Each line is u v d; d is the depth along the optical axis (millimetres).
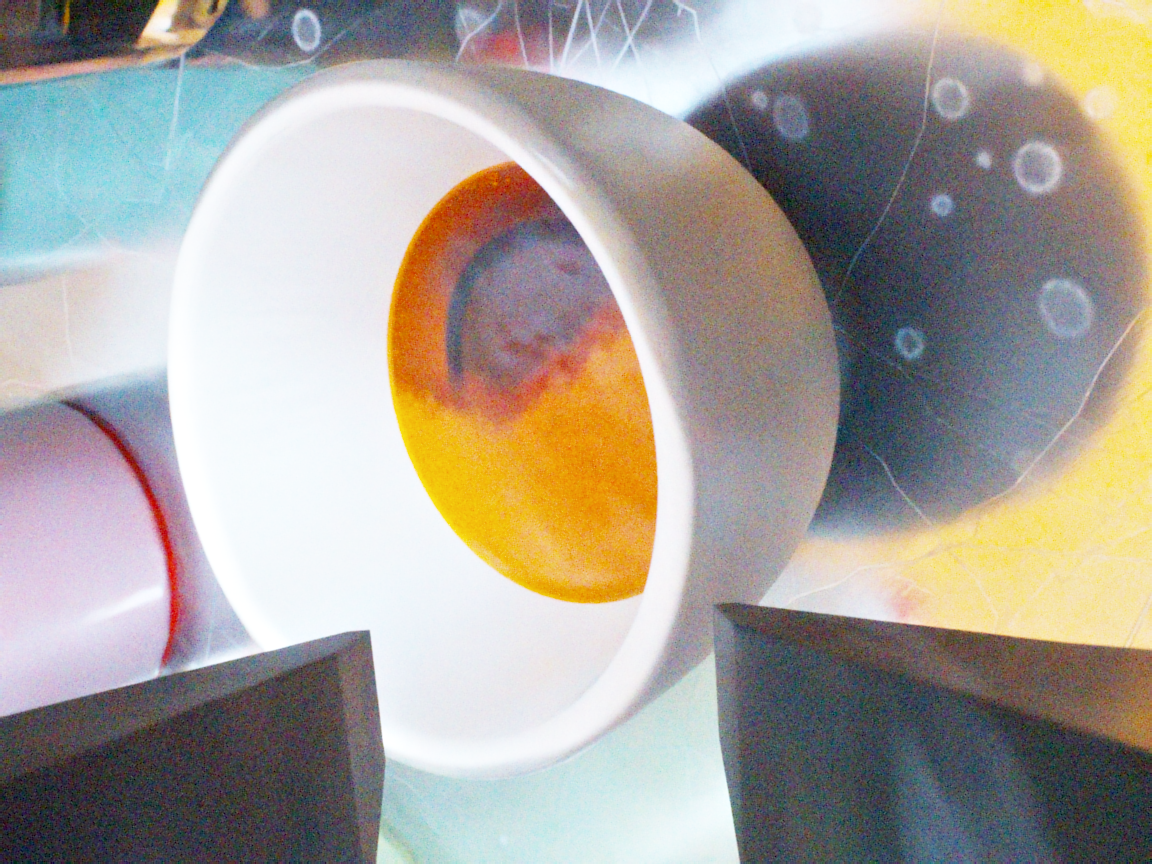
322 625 199
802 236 207
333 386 209
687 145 175
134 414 297
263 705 87
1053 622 197
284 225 195
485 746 179
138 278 288
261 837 86
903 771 72
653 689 166
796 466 172
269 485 204
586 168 156
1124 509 189
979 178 191
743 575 169
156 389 291
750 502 164
